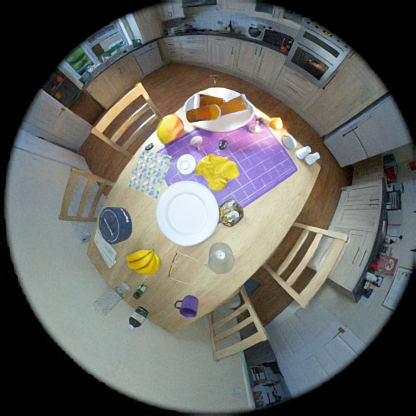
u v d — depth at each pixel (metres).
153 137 0.500
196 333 0.594
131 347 0.202
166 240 0.481
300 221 1.223
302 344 0.425
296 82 0.759
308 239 1.213
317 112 0.939
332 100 0.570
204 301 0.469
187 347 0.415
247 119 0.446
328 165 1.249
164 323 0.460
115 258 0.478
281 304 1.177
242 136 0.494
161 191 0.489
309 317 0.711
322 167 1.248
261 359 1.079
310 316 0.712
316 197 1.232
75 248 0.427
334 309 0.529
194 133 0.496
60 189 0.505
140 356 0.176
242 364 0.338
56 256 0.225
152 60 1.007
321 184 1.238
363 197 0.698
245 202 0.483
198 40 0.620
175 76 1.332
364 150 0.579
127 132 1.283
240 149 0.492
